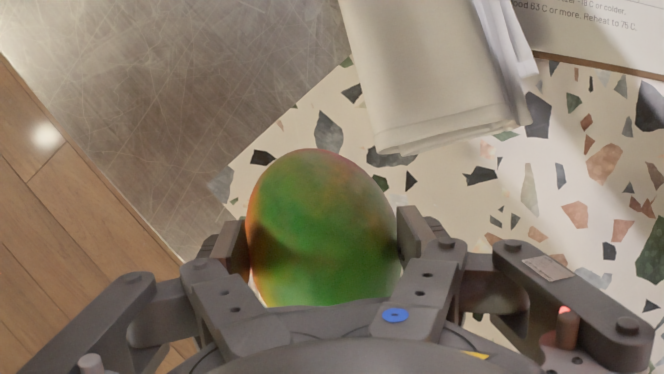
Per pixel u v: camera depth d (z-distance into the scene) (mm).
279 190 190
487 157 433
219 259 154
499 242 147
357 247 175
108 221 1322
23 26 414
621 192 439
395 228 201
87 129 422
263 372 58
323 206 180
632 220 441
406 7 371
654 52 427
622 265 443
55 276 1327
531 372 91
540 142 433
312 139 427
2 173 1305
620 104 433
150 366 135
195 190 428
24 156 1304
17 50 416
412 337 92
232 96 424
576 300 112
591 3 422
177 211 429
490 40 373
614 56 426
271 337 95
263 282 181
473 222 436
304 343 62
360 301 125
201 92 423
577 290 116
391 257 188
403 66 363
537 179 435
